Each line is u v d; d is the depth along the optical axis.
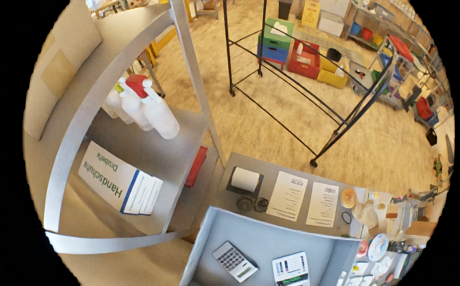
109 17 0.261
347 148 1.752
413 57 1.261
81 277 0.184
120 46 0.177
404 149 1.701
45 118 0.124
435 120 1.531
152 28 0.206
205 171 0.815
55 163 0.107
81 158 0.527
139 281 0.406
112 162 0.377
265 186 0.789
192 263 0.507
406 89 2.233
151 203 0.446
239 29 2.761
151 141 0.556
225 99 2.056
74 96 0.143
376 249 0.519
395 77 1.549
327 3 2.546
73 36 0.127
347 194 0.705
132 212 0.360
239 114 1.961
